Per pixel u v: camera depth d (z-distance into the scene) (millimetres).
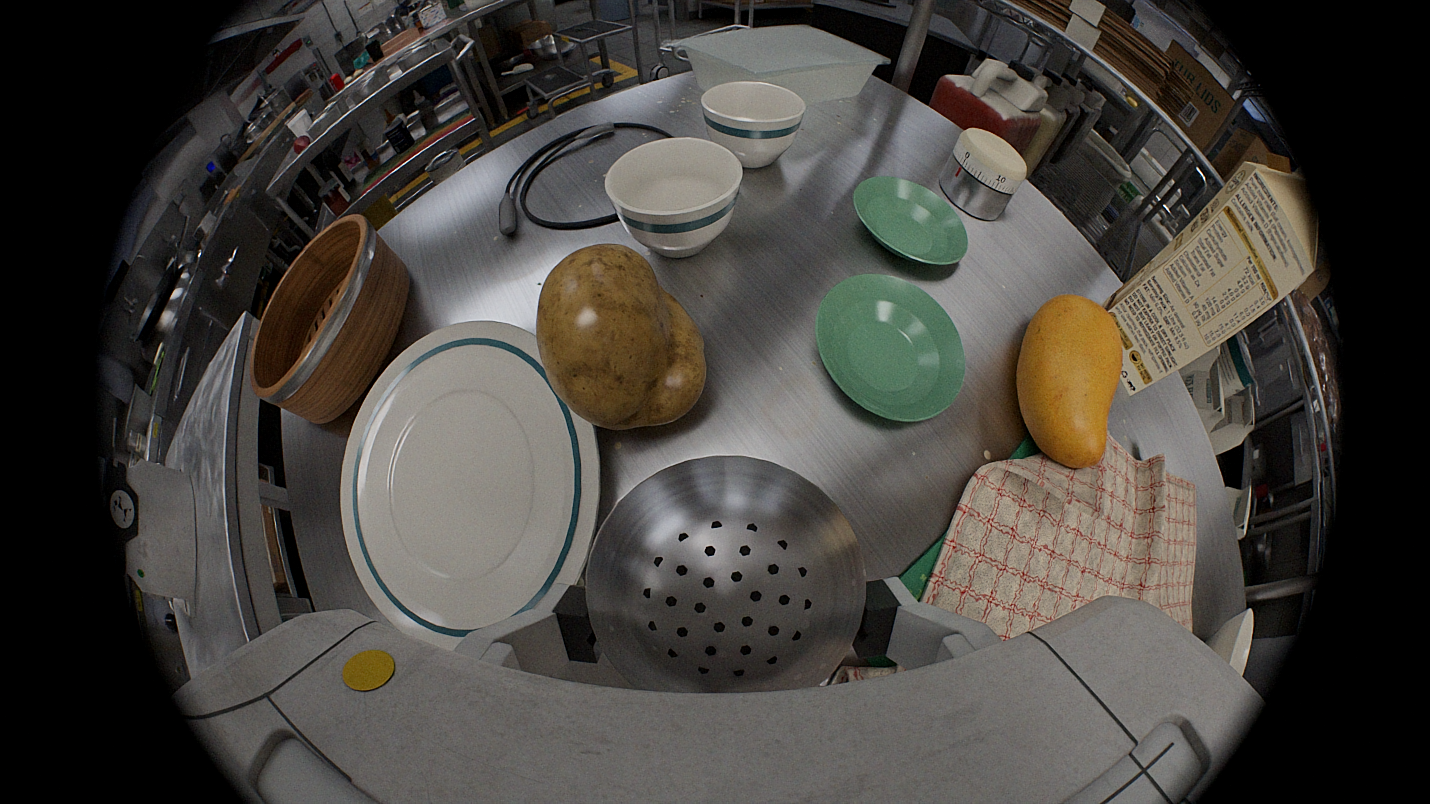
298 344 184
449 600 140
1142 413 183
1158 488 139
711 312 204
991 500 162
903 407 171
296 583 747
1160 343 146
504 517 161
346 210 714
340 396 163
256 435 180
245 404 172
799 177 247
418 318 206
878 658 139
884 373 187
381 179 797
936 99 371
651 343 135
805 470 174
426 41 589
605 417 139
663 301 162
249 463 160
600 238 224
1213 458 163
